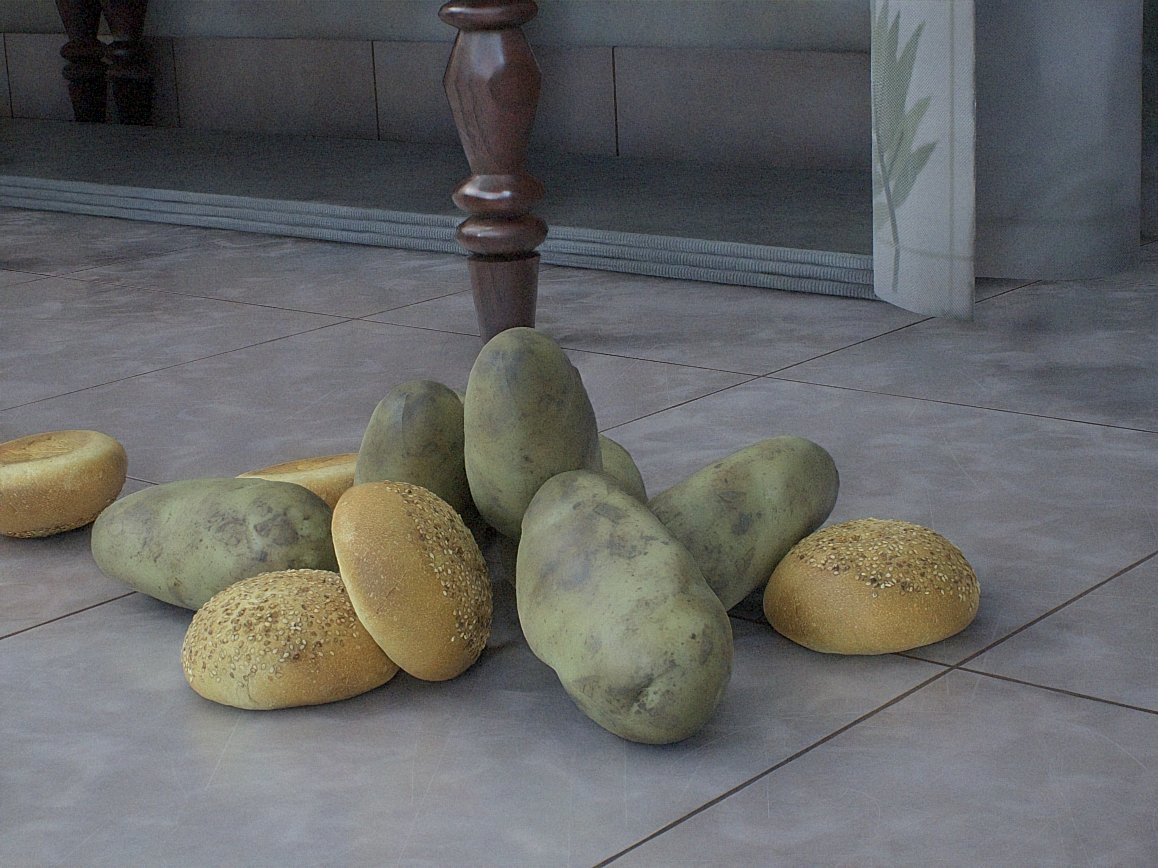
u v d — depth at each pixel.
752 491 0.793
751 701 0.732
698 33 1.925
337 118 2.230
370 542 0.730
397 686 0.760
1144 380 1.121
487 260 1.247
